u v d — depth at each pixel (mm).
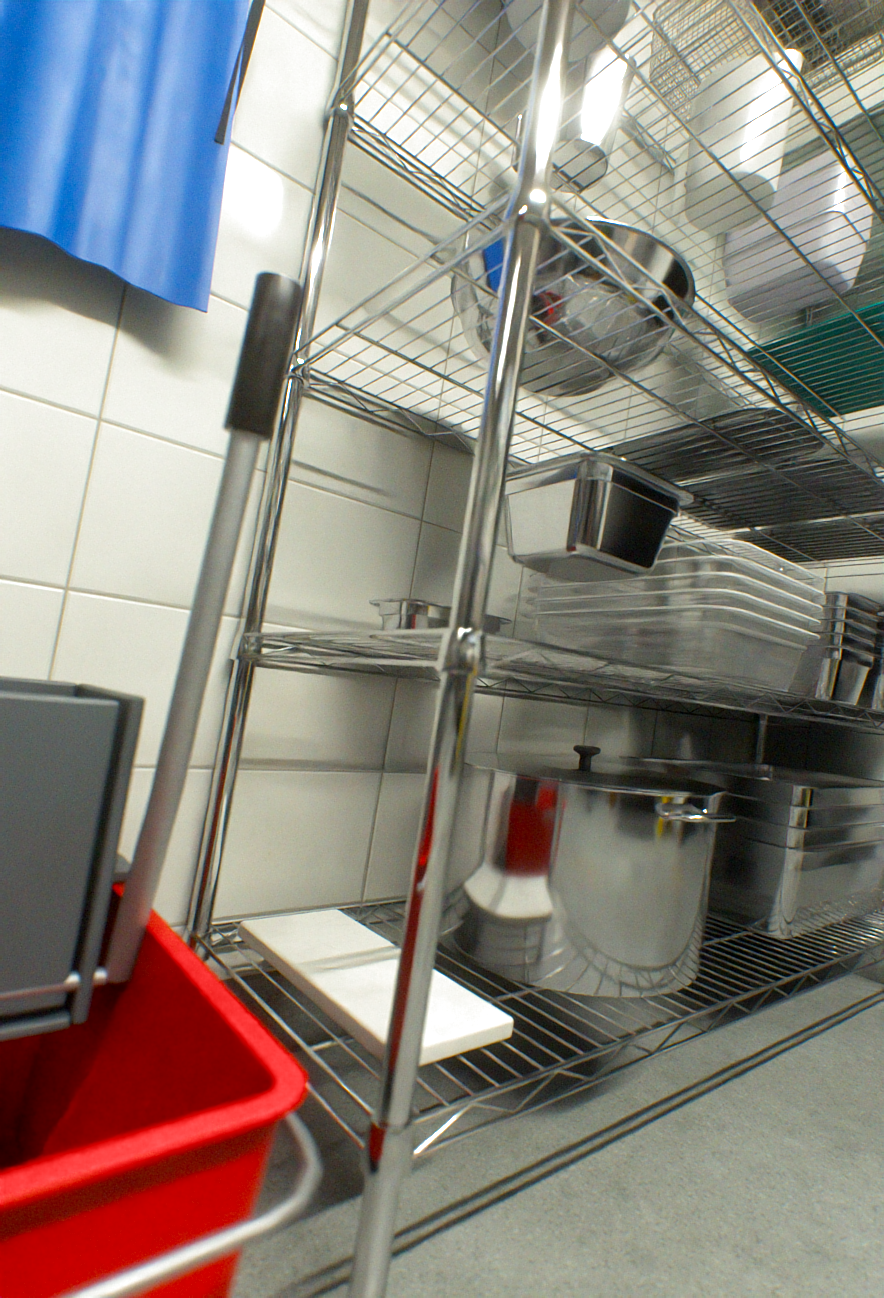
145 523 702
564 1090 541
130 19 642
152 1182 243
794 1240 607
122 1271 217
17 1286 219
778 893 913
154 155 665
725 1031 1013
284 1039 817
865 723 1389
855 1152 748
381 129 861
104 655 683
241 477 419
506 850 711
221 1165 259
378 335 870
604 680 901
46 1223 222
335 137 792
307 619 822
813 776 1370
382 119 862
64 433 653
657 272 667
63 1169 220
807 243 962
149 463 703
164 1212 247
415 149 895
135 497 695
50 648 653
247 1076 302
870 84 1119
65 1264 227
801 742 1479
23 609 638
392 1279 522
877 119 1118
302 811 827
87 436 666
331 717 847
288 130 784
